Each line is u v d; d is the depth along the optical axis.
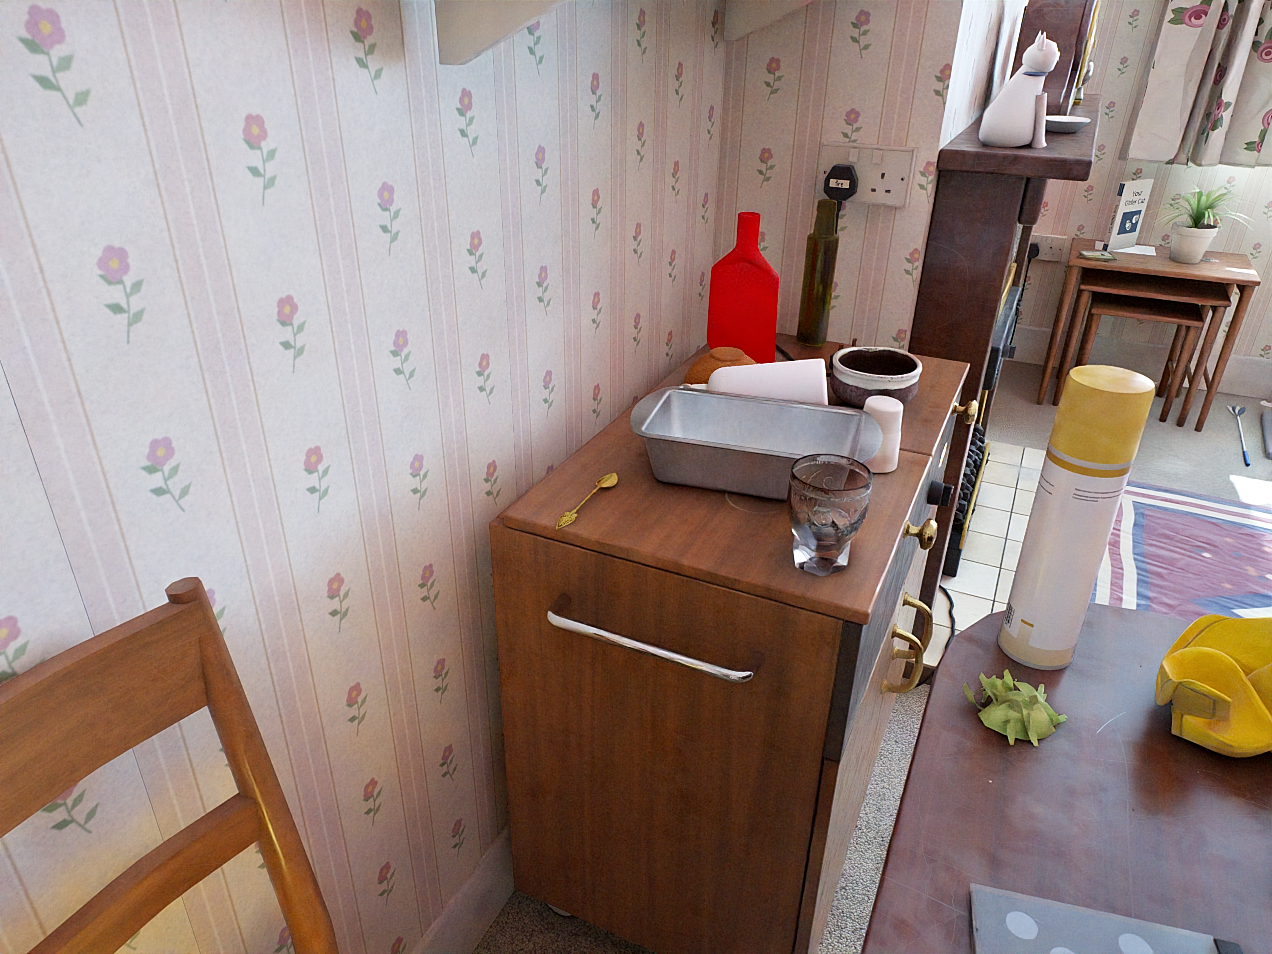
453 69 0.833
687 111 1.340
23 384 0.538
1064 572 0.672
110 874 0.677
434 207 0.850
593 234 1.153
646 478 1.033
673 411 1.092
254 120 0.646
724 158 1.500
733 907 1.070
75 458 0.578
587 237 1.140
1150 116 2.804
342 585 0.848
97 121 0.545
